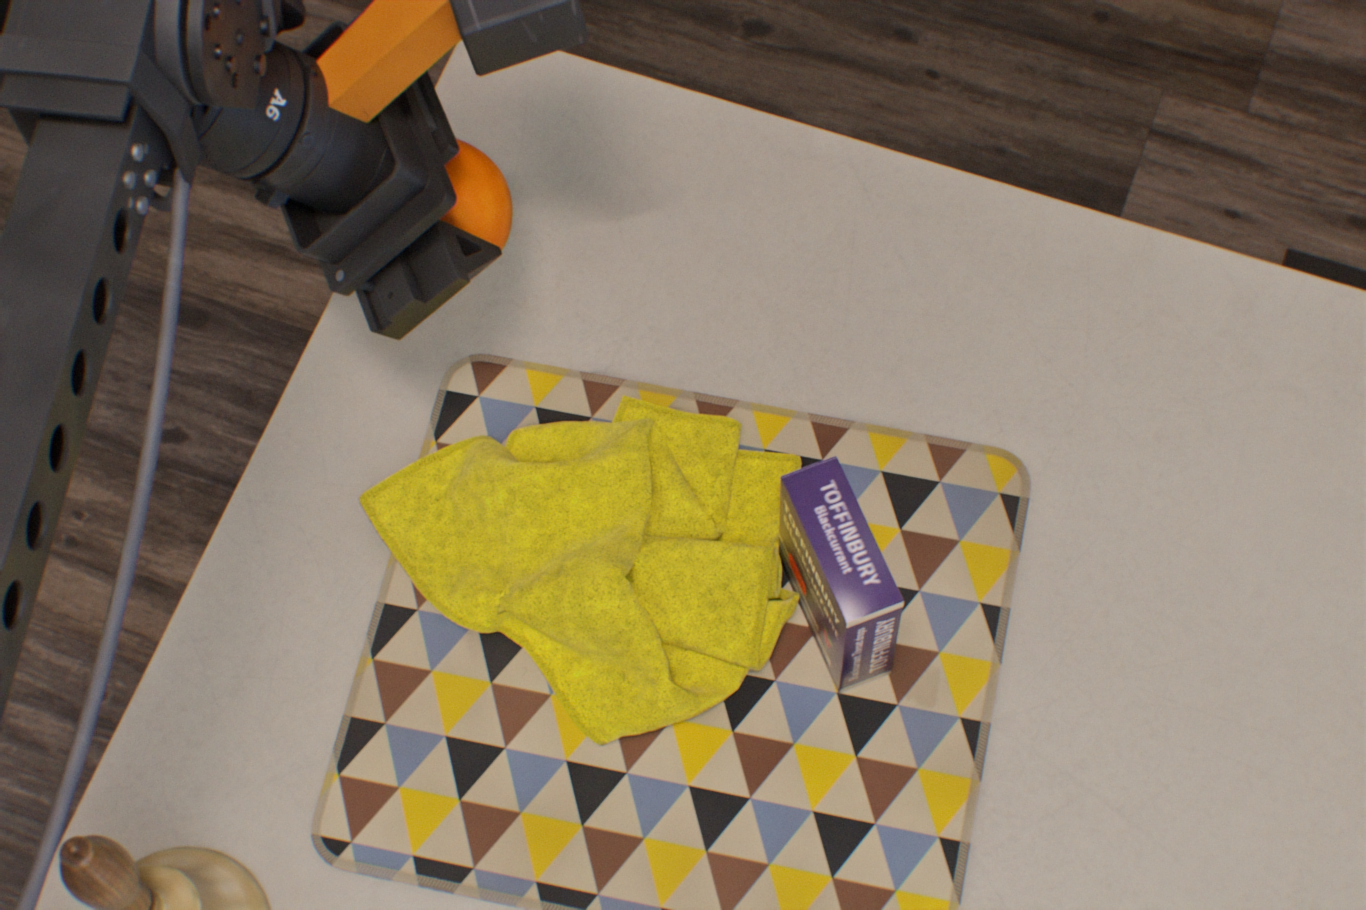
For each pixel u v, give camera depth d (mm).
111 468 2035
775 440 1010
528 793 946
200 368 2074
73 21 703
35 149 699
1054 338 1031
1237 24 2193
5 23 726
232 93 750
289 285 2107
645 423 982
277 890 936
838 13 2214
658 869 930
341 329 1045
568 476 963
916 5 2215
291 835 946
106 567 1995
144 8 703
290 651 980
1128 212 2109
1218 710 955
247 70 764
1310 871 925
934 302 1041
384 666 971
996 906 923
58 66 694
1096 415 1014
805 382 1026
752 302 1044
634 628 936
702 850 933
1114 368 1023
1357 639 966
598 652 950
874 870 927
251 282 2110
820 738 951
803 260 1052
